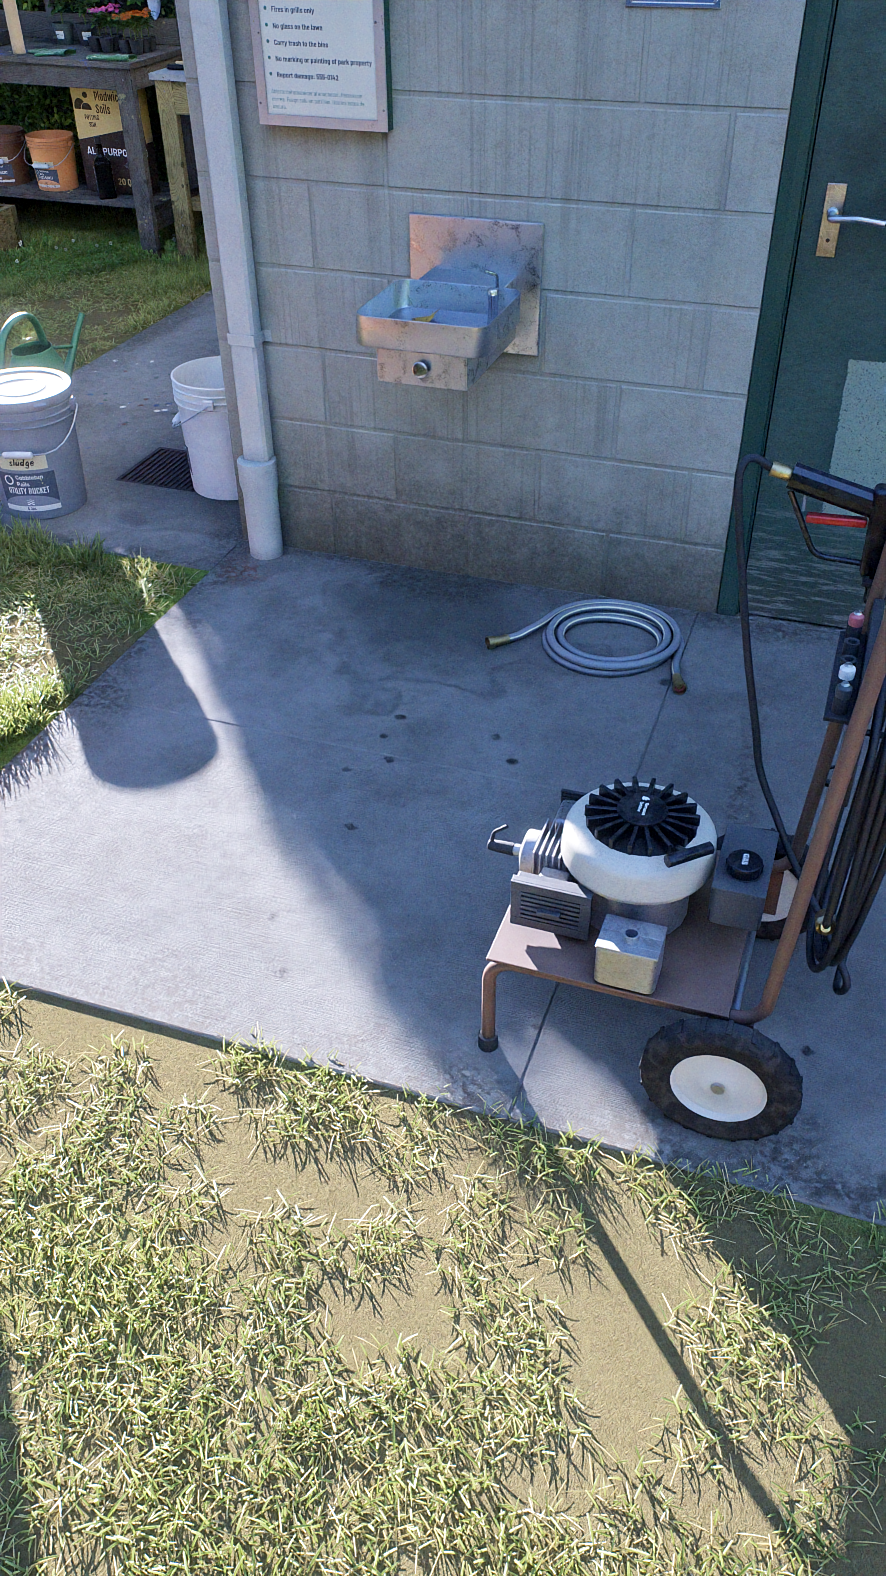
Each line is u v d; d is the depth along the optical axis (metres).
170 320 5.451
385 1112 2.097
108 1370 1.751
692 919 2.109
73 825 2.696
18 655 3.268
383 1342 1.781
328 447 3.492
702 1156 2.015
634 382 3.100
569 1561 1.559
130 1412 1.703
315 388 3.397
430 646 3.277
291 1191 1.977
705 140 2.737
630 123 2.766
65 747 2.925
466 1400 1.715
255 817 2.713
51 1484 1.636
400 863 2.589
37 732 2.988
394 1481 1.625
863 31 2.546
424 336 2.766
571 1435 1.678
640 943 1.939
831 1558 1.550
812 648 3.255
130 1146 2.041
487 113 2.849
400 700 3.075
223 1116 2.093
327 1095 2.126
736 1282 1.851
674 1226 1.916
